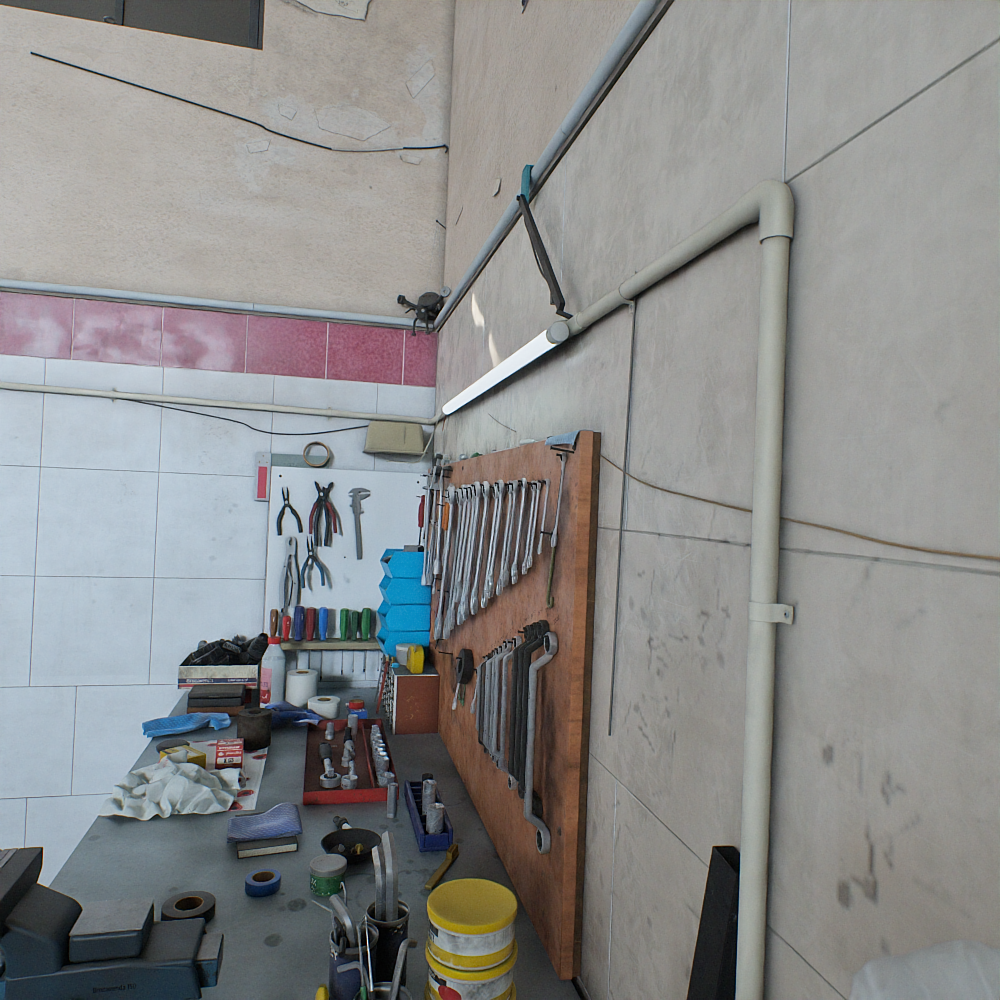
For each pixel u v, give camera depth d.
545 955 1.034
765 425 0.589
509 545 1.244
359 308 2.482
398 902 0.976
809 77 0.586
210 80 2.375
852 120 0.535
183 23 2.503
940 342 0.449
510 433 1.487
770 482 0.586
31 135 2.254
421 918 1.113
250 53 2.404
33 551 2.239
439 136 2.549
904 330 0.478
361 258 2.485
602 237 1.023
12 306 2.229
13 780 2.223
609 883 0.903
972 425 0.424
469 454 1.894
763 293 0.595
